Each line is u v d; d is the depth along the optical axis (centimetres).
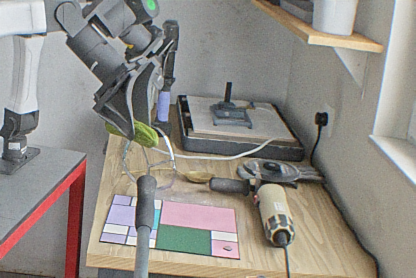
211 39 220.1
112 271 126.6
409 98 131.3
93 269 260.9
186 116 198.4
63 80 233.0
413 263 107.9
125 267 123.2
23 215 139.3
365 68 141.6
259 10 213.8
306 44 199.0
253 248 127.5
